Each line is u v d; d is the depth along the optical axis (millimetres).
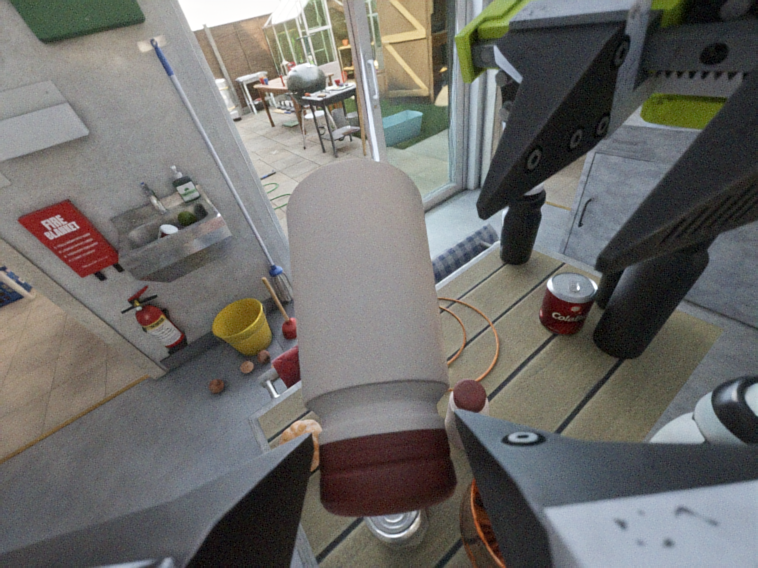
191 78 1258
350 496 69
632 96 102
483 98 2262
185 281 1635
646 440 379
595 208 1459
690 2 90
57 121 1023
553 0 98
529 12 100
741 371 416
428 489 69
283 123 6207
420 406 81
